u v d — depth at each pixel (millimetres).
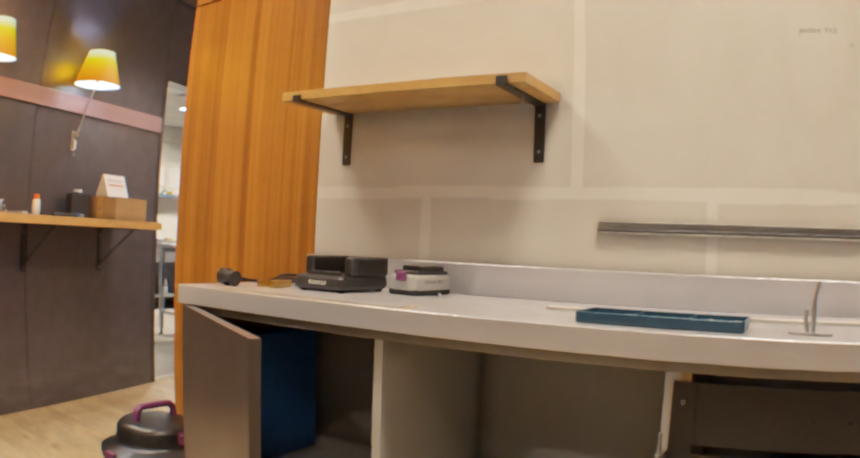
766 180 1284
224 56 2175
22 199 3186
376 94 1508
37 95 3211
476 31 1607
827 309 1199
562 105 1499
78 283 3658
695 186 1355
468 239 1599
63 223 3050
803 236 1237
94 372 3782
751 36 1300
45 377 3355
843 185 1205
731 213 1317
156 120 4295
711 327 953
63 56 3397
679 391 948
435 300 1374
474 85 1378
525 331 1045
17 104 3082
